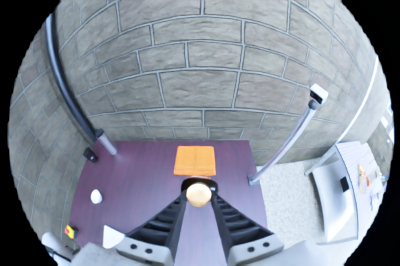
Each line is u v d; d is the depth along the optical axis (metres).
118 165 0.569
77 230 0.185
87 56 0.352
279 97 0.612
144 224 0.057
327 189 0.710
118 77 0.531
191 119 0.802
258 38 0.368
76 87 0.500
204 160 0.594
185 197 0.123
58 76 0.279
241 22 0.320
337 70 0.289
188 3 0.257
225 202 0.104
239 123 0.813
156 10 0.269
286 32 0.292
